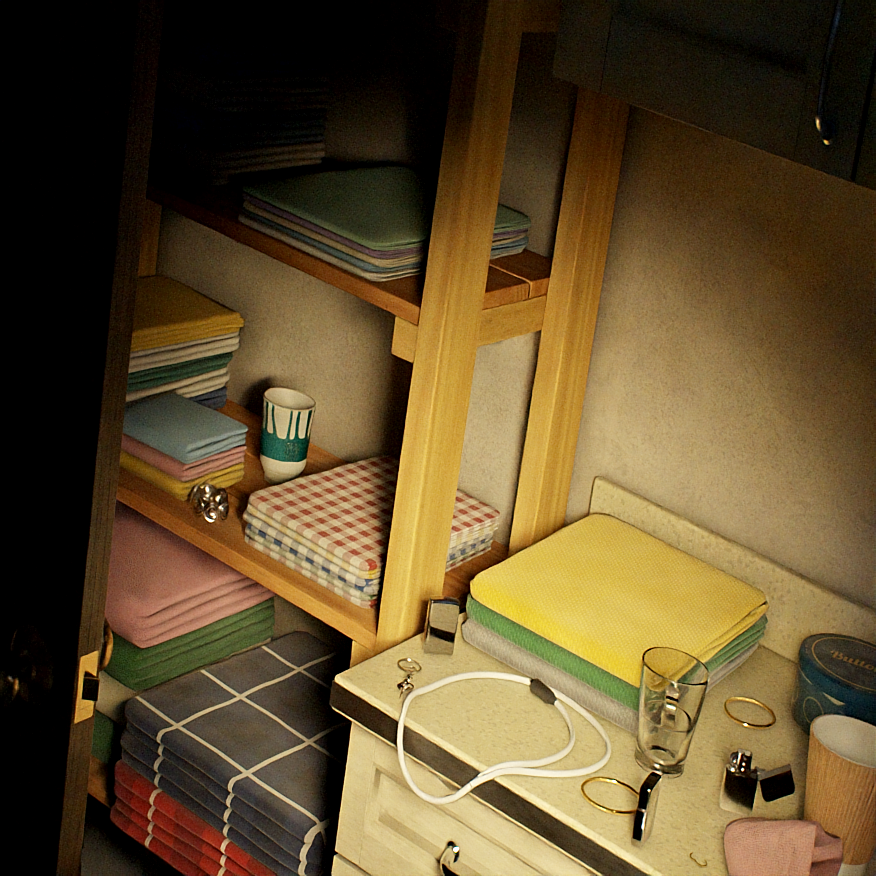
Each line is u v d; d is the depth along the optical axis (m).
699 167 2.405
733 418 2.417
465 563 2.558
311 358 2.832
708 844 1.930
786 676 2.343
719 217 2.396
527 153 2.559
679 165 2.422
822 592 2.348
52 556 1.783
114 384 1.729
